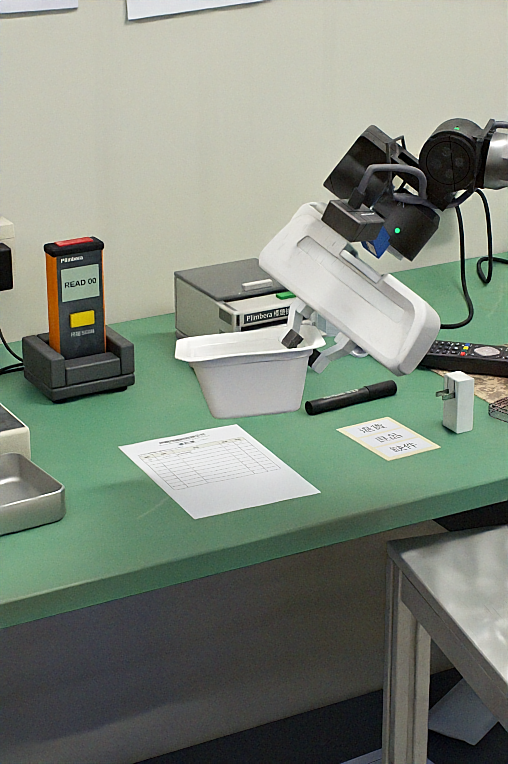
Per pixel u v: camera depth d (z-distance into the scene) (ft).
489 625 6.235
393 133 8.789
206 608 9.140
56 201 8.057
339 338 6.179
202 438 7.135
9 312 8.116
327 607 9.510
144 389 7.604
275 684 9.505
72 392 7.459
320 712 9.443
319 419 7.313
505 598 6.409
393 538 9.577
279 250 6.319
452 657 6.339
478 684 6.142
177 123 8.221
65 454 7.006
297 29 8.363
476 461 6.942
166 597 9.003
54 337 7.481
